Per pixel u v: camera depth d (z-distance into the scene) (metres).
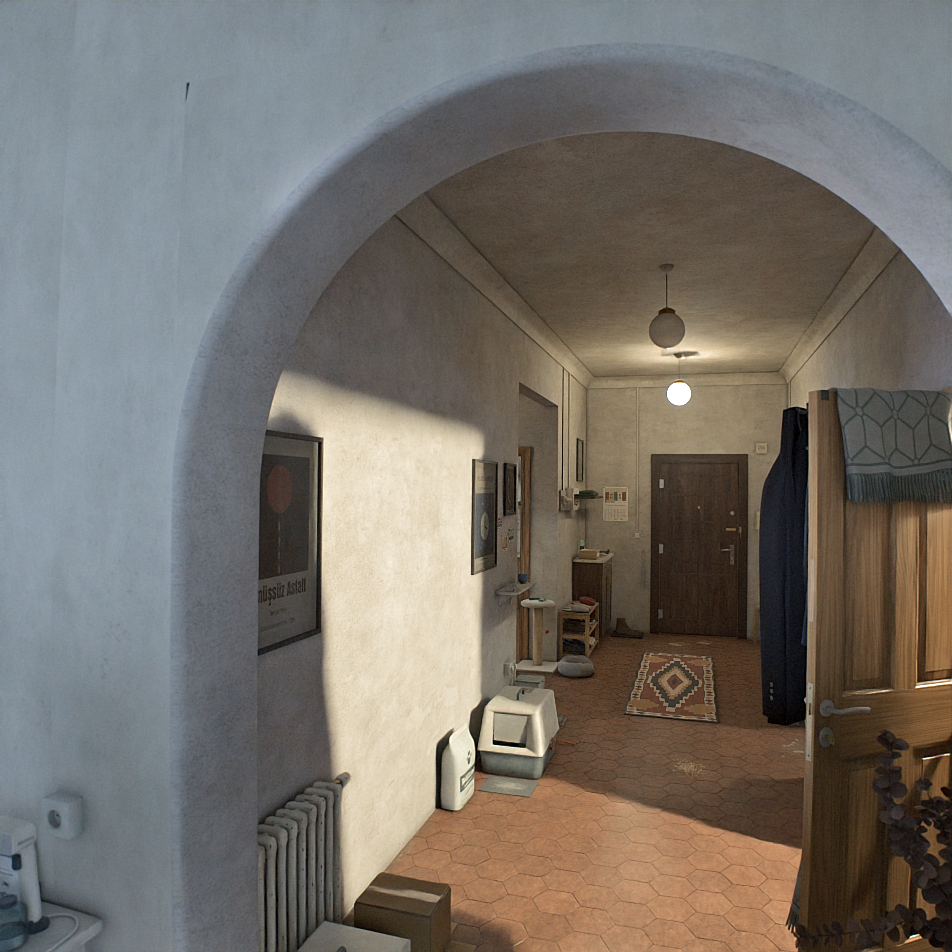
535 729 4.227
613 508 8.786
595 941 2.665
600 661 7.183
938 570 2.309
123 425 1.557
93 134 1.608
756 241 3.903
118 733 1.543
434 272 3.780
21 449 1.646
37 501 1.627
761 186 3.183
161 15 1.561
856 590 2.205
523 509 7.205
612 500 8.792
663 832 3.555
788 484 2.320
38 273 1.645
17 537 1.643
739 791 4.045
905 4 1.120
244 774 1.712
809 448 2.194
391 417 3.260
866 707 2.138
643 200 3.379
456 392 4.134
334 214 1.553
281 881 2.136
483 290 4.585
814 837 2.140
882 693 2.226
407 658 3.448
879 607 2.232
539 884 3.072
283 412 2.407
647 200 3.378
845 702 2.181
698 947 2.620
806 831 2.155
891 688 2.242
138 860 1.522
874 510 2.231
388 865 3.218
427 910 2.503
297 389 2.490
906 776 2.253
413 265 3.500
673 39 1.230
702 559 8.471
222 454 1.629
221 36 1.510
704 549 8.468
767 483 2.387
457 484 4.158
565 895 2.986
